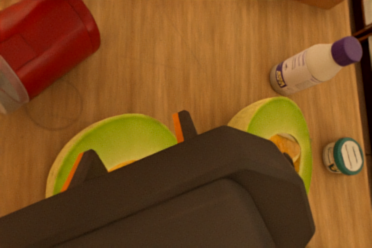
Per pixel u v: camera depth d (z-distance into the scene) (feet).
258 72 1.593
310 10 1.843
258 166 0.309
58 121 1.155
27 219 0.358
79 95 1.203
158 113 1.324
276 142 1.247
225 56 1.526
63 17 0.973
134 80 1.307
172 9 1.449
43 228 0.332
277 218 0.337
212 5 1.550
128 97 1.283
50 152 1.124
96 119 1.213
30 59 0.918
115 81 1.272
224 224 0.258
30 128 1.112
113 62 1.284
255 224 0.259
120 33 1.320
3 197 1.040
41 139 1.120
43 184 1.096
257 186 0.314
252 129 1.127
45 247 0.315
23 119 1.108
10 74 0.899
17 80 0.918
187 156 0.342
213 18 1.538
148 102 1.315
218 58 1.506
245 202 0.283
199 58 1.461
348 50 1.267
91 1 1.294
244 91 1.534
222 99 1.472
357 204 1.708
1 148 1.063
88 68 1.237
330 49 1.322
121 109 1.261
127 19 1.346
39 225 0.340
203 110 1.419
